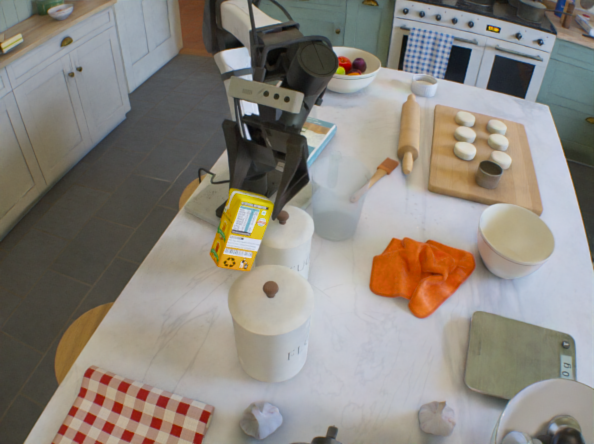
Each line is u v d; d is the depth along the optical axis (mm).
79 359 710
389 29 2601
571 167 2744
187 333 762
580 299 822
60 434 600
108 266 2031
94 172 2558
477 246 866
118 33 2925
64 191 2426
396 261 853
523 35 2293
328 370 717
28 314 1803
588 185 2604
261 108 549
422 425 621
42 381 1575
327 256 902
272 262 769
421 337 765
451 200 1040
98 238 2162
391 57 2680
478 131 1239
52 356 1662
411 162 1084
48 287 1921
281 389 691
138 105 3152
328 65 550
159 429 624
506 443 564
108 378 668
